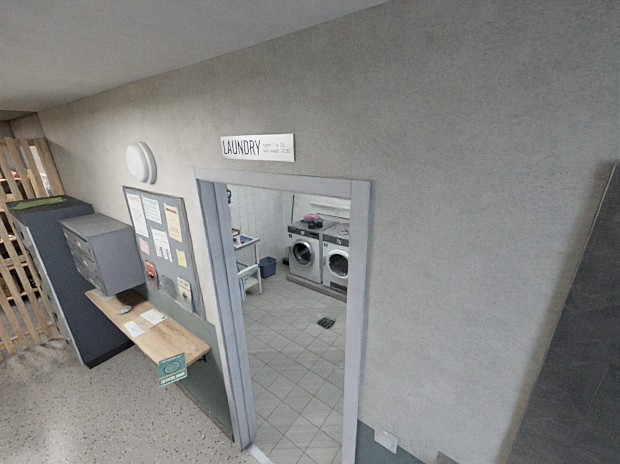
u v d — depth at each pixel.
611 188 0.476
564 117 0.493
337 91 0.740
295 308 3.586
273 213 4.656
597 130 0.474
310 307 3.602
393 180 0.716
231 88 0.980
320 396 2.358
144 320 2.032
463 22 0.540
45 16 0.661
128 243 2.008
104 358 2.768
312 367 2.657
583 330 0.557
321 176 0.853
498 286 0.638
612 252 0.498
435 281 0.727
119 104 1.558
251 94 0.931
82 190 2.531
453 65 0.569
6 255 3.667
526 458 0.705
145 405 2.309
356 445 1.140
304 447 1.974
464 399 0.776
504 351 0.672
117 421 2.183
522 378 0.665
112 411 2.265
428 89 0.608
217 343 1.696
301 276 4.133
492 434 0.755
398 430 0.968
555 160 0.517
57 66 1.093
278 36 0.800
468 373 0.746
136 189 1.719
